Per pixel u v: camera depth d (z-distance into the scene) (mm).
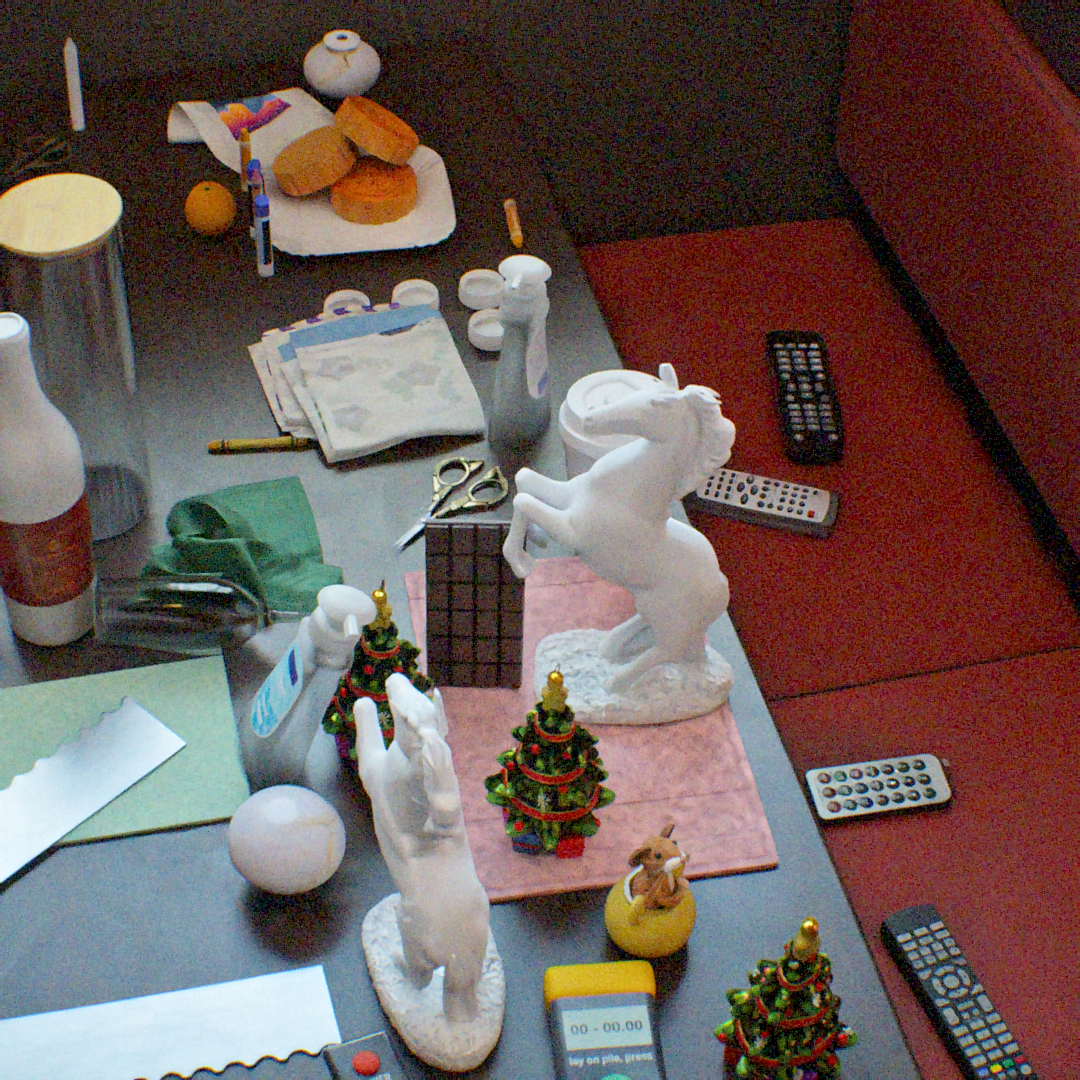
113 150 2019
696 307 2317
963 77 1985
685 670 1483
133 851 1391
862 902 1727
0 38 2052
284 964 1329
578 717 1482
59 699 1484
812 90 2364
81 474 1447
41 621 1503
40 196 1457
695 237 2423
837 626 1963
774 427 2173
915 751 1851
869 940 1698
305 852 1326
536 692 1497
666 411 1325
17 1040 1269
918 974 1649
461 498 1655
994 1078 1574
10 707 1475
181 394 1744
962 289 2075
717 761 1466
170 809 1415
